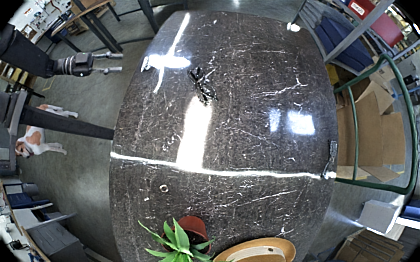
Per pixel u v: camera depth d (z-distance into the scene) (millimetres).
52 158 1043
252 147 336
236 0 1462
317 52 394
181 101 357
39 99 1231
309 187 315
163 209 312
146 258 276
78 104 1150
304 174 322
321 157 328
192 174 327
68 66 182
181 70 374
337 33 424
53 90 1228
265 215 306
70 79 1233
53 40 1380
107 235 903
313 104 354
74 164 1035
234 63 376
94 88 1175
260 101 355
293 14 1415
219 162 331
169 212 311
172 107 355
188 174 327
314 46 401
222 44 391
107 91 1159
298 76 370
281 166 327
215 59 379
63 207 930
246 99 356
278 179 322
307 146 334
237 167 329
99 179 1014
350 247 628
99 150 1060
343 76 967
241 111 351
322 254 805
